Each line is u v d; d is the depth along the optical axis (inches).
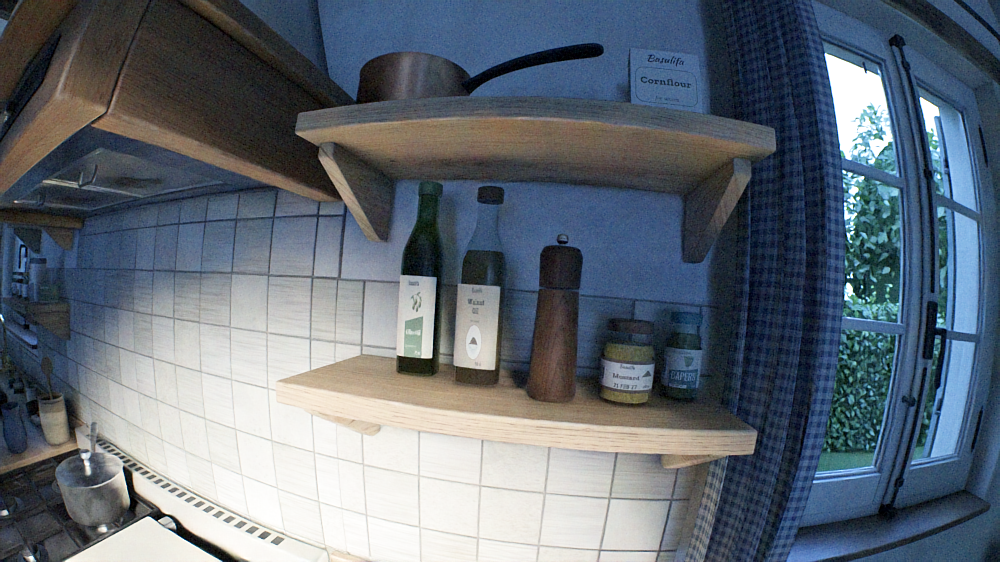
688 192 20.50
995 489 18.51
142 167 16.28
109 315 27.20
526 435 14.07
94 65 5.33
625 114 13.09
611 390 16.61
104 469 20.20
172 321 25.82
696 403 17.27
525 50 22.14
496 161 18.78
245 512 25.93
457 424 14.32
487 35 22.32
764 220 17.66
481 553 23.78
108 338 27.40
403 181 23.39
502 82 22.42
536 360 16.72
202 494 26.69
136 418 27.33
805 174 17.50
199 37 9.32
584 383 20.56
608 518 22.76
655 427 13.72
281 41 13.31
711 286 21.83
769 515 18.30
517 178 21.63
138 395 27.14
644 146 14.87
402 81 15.35
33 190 13.66
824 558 20.44
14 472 14.72
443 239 23.31
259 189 24.58
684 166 16.45
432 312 19.02
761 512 18.09
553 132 14.56
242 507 25.94
